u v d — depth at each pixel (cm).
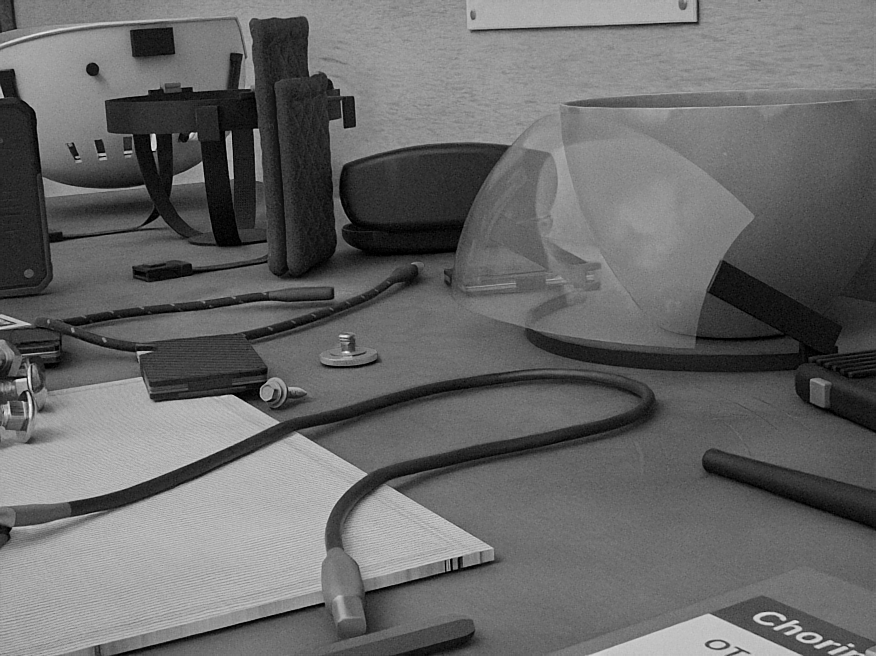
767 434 57.7
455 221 103.4
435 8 126.2
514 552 46.2
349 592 40.4
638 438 57.9
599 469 54.2
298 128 96.2
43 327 78.8
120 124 109.9
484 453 55.5
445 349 75.1
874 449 55.1
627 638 38.6
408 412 63.3
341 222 125.2
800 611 39.6
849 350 70.9
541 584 43.5
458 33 123.3
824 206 68.5
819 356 61.9
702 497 50.6
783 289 71.0
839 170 67.9
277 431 57.8
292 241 96.8
